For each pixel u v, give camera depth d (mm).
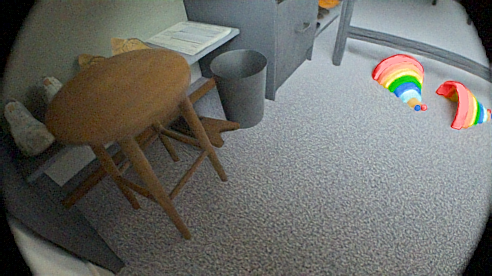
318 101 1034
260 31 846
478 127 847
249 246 625
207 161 844
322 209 682
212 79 951
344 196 704
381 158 790
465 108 805
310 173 773
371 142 845
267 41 858
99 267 532
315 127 922
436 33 1511
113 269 567
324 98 1046
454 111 925
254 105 856
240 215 690
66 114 354
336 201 695
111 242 652
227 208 709
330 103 1018
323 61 1277
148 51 488
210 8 905
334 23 1667
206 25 916
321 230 638
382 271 544
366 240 605
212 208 713
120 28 796
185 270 590
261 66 874
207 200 733
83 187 623
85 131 321
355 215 658
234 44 965
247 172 796
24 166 472
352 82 1119
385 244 590
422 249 565
